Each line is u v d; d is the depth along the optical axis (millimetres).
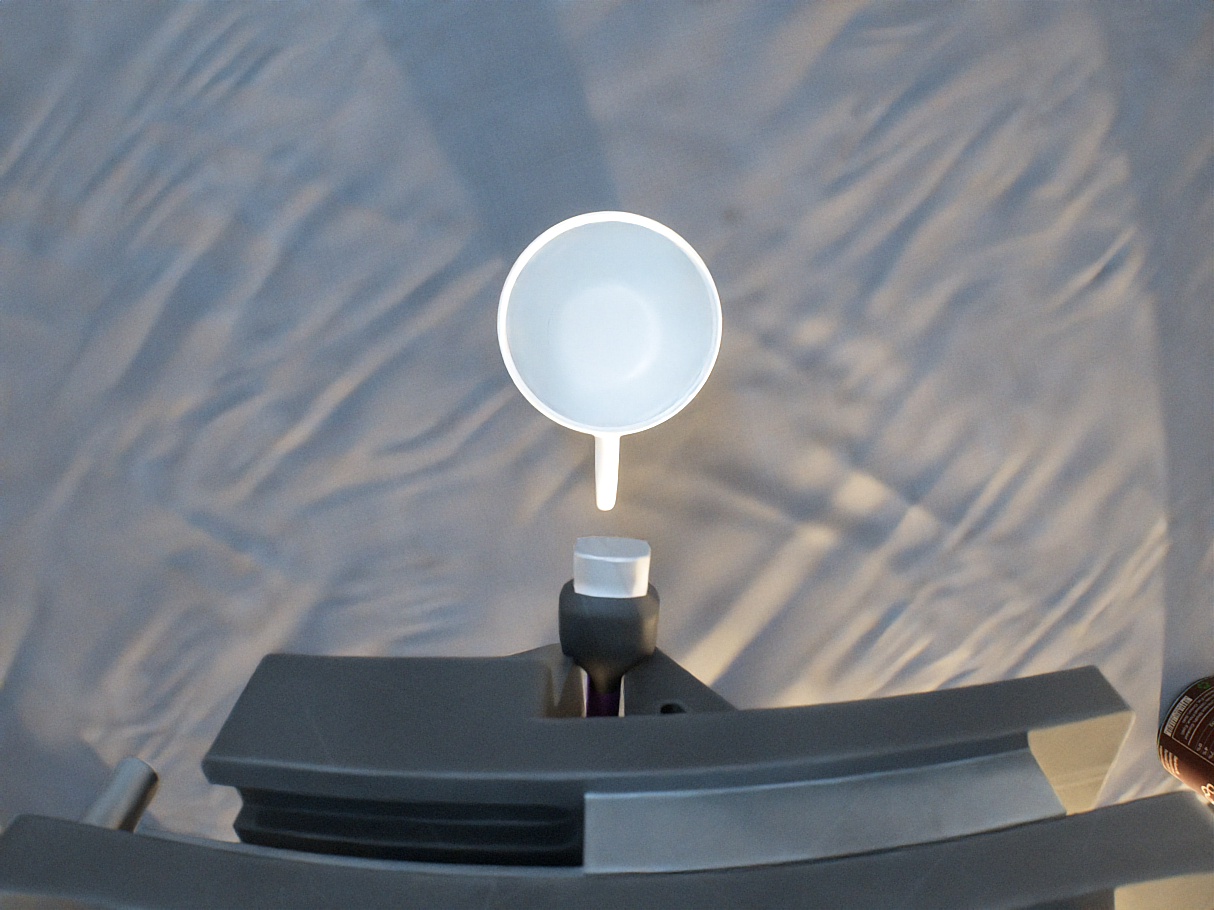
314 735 60
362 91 335
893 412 355
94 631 369
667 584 365
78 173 338
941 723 57
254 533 361
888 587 365
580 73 335
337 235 344
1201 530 363
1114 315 349
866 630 368
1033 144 338
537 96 337
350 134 338
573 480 358
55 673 372
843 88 336
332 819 63
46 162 336
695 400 354
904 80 335
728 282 347
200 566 364
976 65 333
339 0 329
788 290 348
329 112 337
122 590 366
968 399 354
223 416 354
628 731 60
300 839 61
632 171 341
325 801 63
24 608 368
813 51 334
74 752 379
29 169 337
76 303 347
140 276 345
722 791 56
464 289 348
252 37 331
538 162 341
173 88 333
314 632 368
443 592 365
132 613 367
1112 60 331
